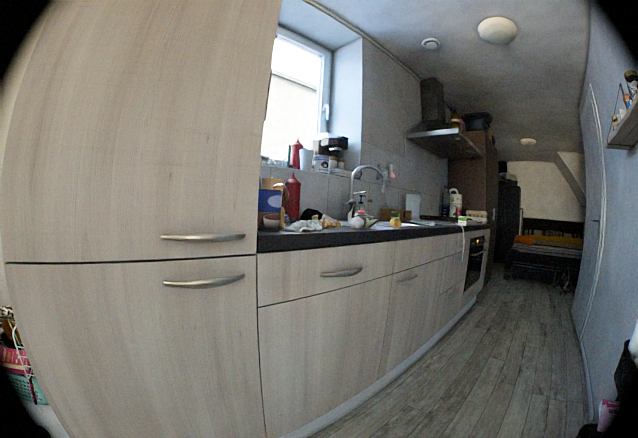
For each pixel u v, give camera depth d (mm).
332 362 795
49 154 252
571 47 936
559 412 632
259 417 600
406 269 1083
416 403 1040
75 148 291
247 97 524
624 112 446
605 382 494
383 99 1848
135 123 368
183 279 464
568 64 1145
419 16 1309
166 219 435
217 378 515
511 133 3206
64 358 263
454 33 1401
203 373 491
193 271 479
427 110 2255
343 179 1589
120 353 359
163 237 426
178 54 397
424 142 2144
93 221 332
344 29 1549
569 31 797
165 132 414
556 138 2797
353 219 898
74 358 281
